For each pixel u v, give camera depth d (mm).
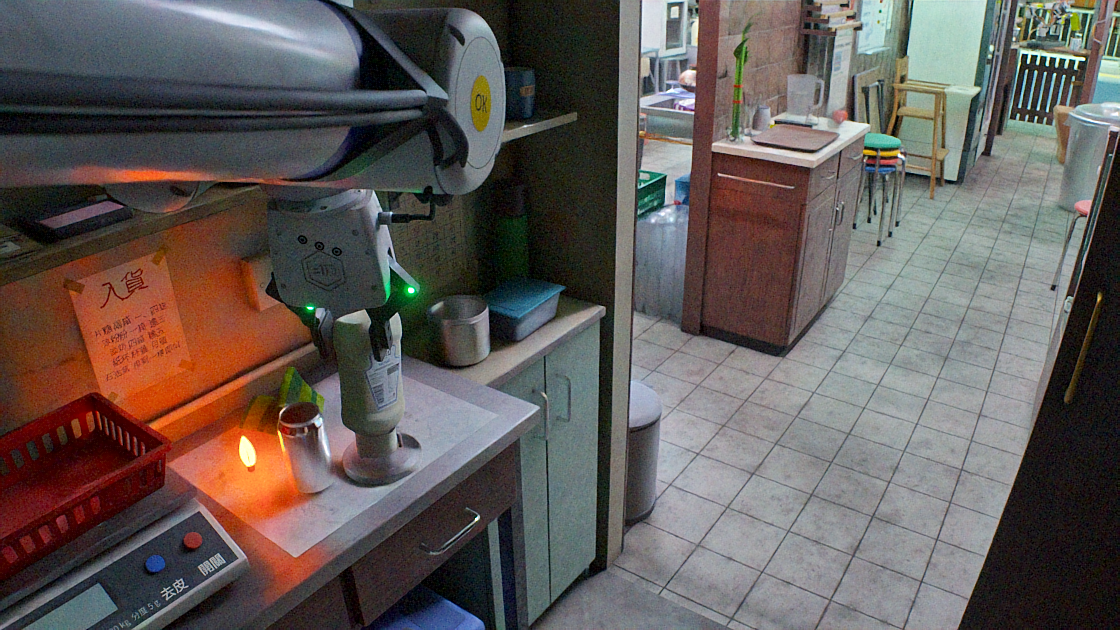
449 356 1414
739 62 2777
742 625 1856
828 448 2526
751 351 3149
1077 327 1080
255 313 1235
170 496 881
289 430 992
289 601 883
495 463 1202
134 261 1032
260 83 259
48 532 809
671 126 3502
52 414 927
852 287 3727
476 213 1637
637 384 2208
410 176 385
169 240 1072
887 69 5029
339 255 619
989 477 2344
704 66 2786
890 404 2759
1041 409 1158
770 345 3103
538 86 1578
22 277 736
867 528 2160
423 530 1091
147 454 851
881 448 2514
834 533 2148
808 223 2846
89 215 824
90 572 792
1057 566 1231
